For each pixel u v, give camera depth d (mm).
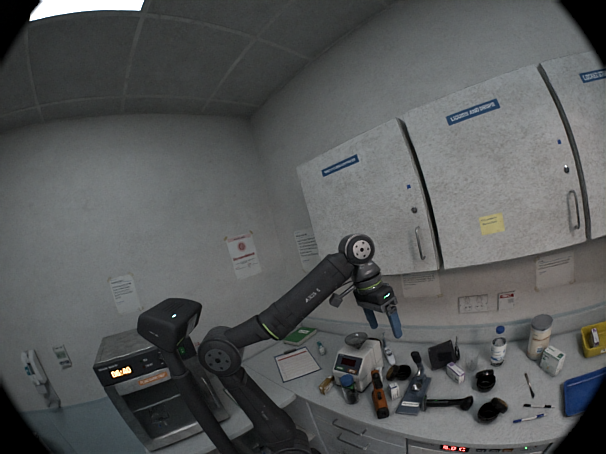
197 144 1446
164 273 1157
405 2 718
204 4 600
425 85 823
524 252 475
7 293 410
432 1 621
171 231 1237
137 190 1124
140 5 448
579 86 199
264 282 1608
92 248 886
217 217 1465
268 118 1624
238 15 731
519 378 430
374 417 620
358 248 482
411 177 735
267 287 1616
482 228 579
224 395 945
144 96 1034
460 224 634
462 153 588
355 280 496
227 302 1387
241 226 1577
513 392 392
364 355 846
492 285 753
